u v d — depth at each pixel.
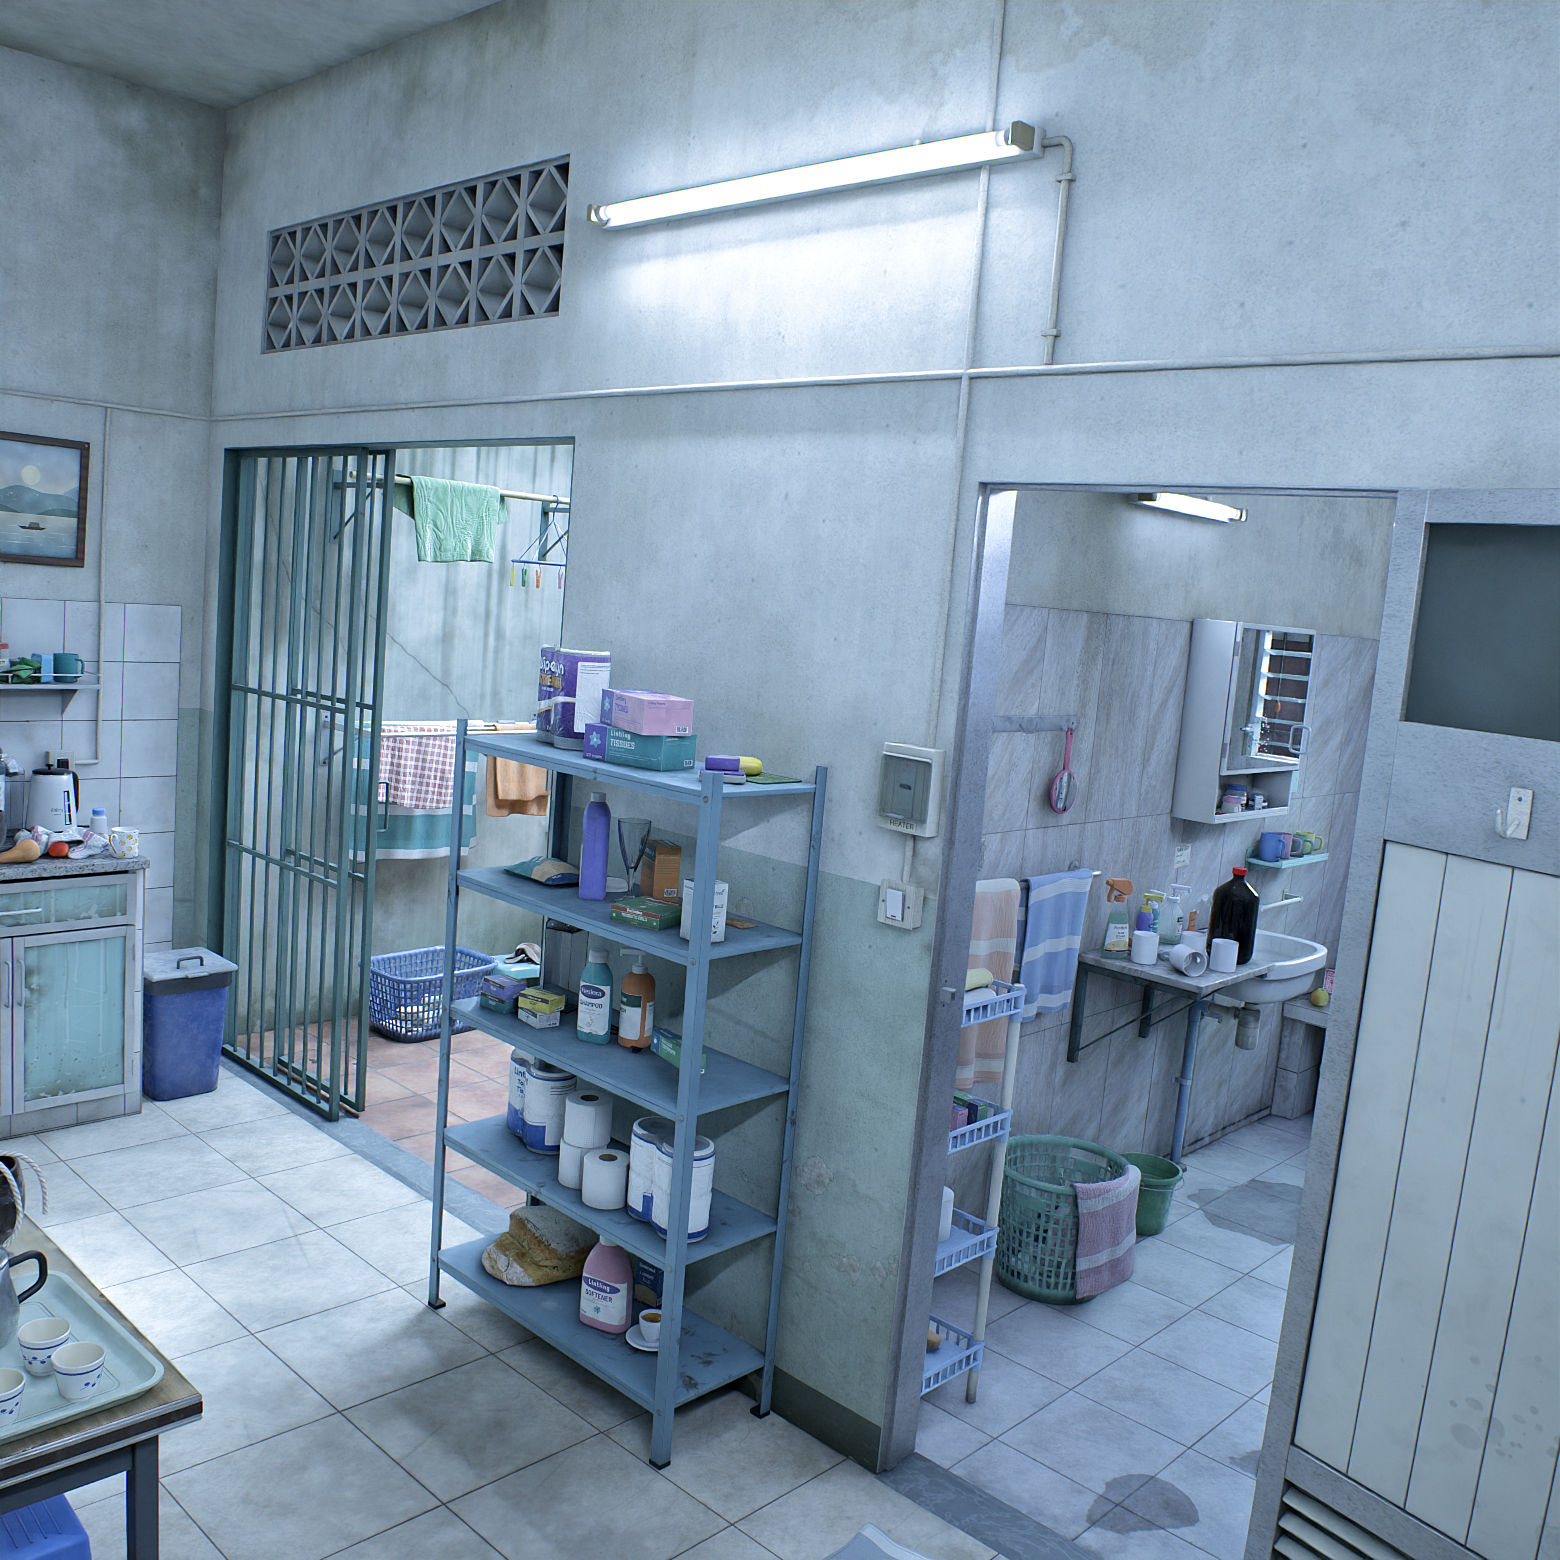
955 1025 2.891
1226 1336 3.645
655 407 3.299
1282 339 2.263
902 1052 2.860
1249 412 2.307
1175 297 2.389
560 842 3.570
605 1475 2.867
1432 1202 2.062
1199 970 4.004
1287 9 2.228
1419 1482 2.071
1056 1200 4.022
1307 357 2.219
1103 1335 3.607
